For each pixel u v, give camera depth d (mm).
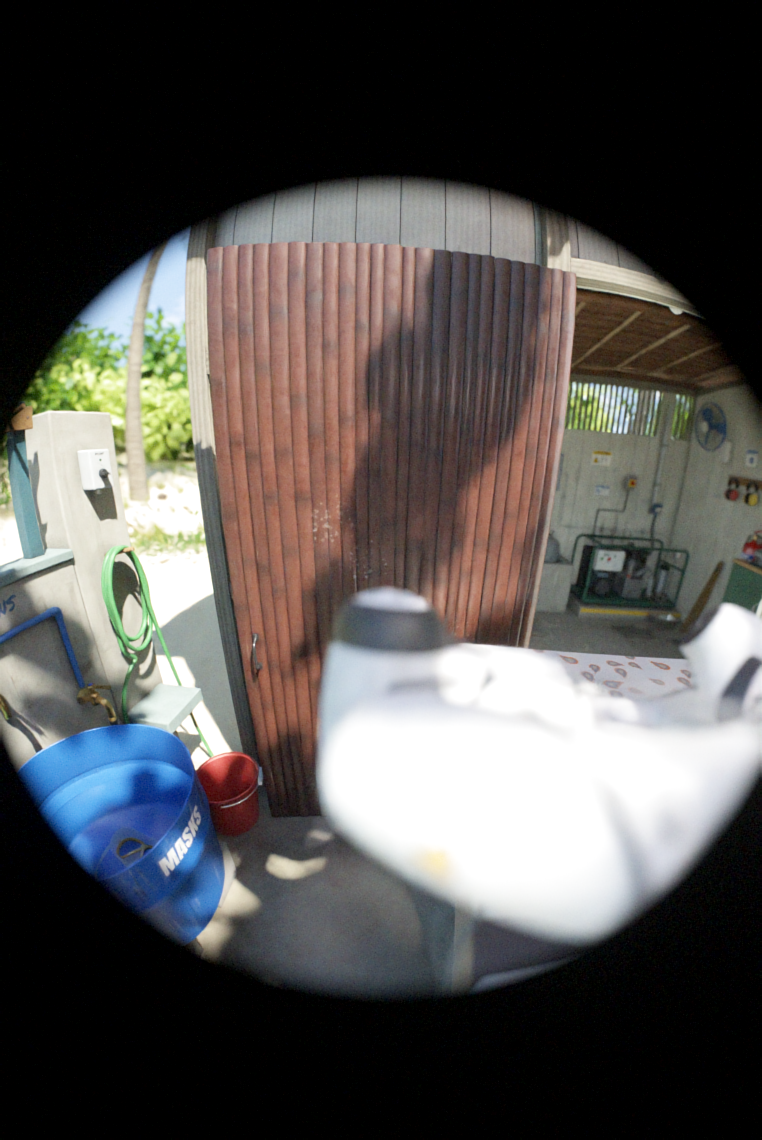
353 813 189
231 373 873
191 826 823
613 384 3190
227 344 847
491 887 148
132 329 6028
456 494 1054
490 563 1140
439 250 816
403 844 170
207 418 1140
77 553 1081
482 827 153
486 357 924
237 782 1520
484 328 896
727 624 357
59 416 943
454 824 158
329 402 926
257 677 1203
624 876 123
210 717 2041
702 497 3125
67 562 1044
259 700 1234
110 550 1161
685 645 397
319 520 1034
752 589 2118
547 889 136
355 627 286
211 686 2322
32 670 920
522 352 930
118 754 1072
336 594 1120
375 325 870
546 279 859
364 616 285
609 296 1854
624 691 154
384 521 1057
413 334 892
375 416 951
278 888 1183
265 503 1002
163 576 4360
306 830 1417
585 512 3656
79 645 1103
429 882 171
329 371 899
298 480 989
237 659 1469
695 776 142
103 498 1171
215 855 960
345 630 292
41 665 954
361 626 284
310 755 1344
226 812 1285
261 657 1172
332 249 791
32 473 973
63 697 1034
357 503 1032
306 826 1435
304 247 784
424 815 166
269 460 961
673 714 397
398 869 1274
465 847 154
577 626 3286
